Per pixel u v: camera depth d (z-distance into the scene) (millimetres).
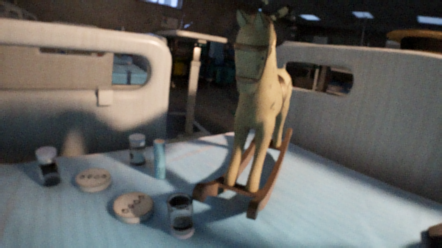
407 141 414
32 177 189
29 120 239
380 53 458
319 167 428
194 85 1552
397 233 239
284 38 8017
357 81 494
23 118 231
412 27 5487
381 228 250
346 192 342
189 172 327
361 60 487
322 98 556
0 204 128
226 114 2733
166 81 442
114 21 3672
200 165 358
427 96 390
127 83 1219
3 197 137
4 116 206
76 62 903
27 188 169
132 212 196
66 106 288
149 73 420
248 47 185
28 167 201
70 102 293
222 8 5683
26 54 693
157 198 244
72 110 298
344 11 5718
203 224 222
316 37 7942
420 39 550
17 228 116
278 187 336
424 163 386
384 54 451
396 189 362
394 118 435
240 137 267
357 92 494
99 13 3396
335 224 257
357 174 414
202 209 248
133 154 300
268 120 254
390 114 441
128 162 307
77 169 241
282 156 396
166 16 4540
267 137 261
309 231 240
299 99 602
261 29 189
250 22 190
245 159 370
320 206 296
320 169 420
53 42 255
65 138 292
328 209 290
